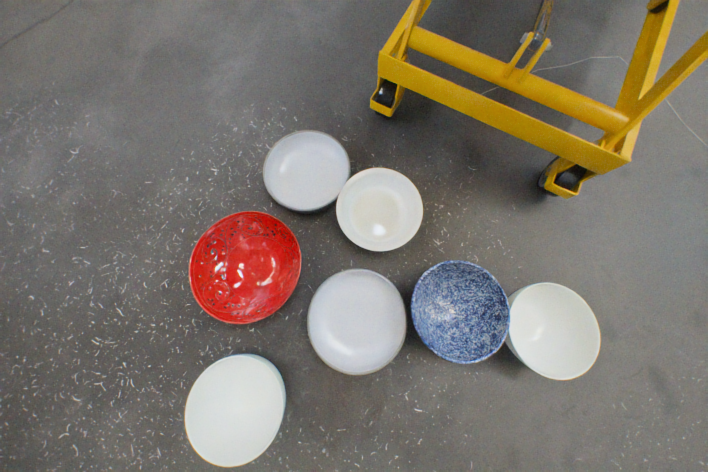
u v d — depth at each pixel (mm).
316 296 407
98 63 553
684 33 577
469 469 385
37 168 495
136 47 563
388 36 572
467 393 408
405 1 596
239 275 440
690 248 464
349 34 573
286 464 385
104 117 522
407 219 454
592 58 561
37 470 382
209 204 480
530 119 356
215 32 573
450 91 379
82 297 440
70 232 466
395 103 454
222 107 528
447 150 508
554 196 458
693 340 428
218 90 538
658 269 455
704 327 433
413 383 411
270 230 431
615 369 417
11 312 434
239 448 347
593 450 391
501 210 479
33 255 456
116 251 459
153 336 426
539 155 506
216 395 379
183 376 412
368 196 475
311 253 459
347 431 396
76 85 539
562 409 404
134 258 456
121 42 566
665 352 423
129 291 443
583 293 445
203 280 399
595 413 402
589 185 491
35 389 407
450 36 573
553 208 480
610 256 460
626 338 428
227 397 389
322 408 403
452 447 391
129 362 417
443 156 504
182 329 429
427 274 364
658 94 307
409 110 528
